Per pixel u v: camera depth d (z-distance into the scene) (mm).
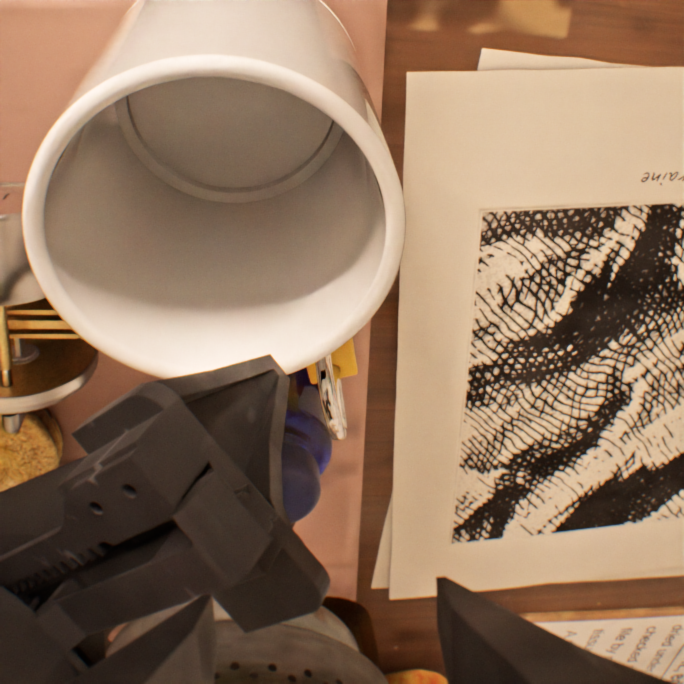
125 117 312
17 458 388
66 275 222
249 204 335
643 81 346
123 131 315
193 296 269
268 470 184
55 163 199
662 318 411
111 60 212
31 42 310
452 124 346
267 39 214
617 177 367
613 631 550
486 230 373
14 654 142
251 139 329
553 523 481
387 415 426
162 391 151
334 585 491
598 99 347
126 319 240
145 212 297
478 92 340
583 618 537
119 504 142
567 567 505
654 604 546
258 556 132
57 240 221
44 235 209
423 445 435
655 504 484
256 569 144
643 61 345
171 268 278
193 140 326
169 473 140
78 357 341
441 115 343
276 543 150
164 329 247
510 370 416
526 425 437
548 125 351
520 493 464
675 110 354
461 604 104
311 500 306
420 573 490
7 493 227
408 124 343
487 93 340
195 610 107
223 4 239
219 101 320
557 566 503
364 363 406
